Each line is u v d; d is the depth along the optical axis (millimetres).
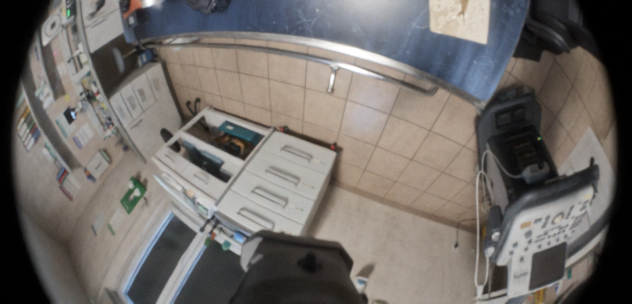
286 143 1393
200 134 2096
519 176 466
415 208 1671
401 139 1219
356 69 331
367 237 1474
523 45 350
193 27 329
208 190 1125
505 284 925
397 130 1185
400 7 192
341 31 253
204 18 305
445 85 284
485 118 700
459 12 150
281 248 154
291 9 251
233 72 1371
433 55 219
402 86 316
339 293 71
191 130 2130
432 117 1007
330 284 78
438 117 988
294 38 344
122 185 1431
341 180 1810
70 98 663
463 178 1186
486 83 199
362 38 249
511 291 289
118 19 712
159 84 1581
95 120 1115
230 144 1630
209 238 1314
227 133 1745
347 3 217
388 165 1434
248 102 1554
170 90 1828
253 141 1573
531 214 275
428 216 1613
